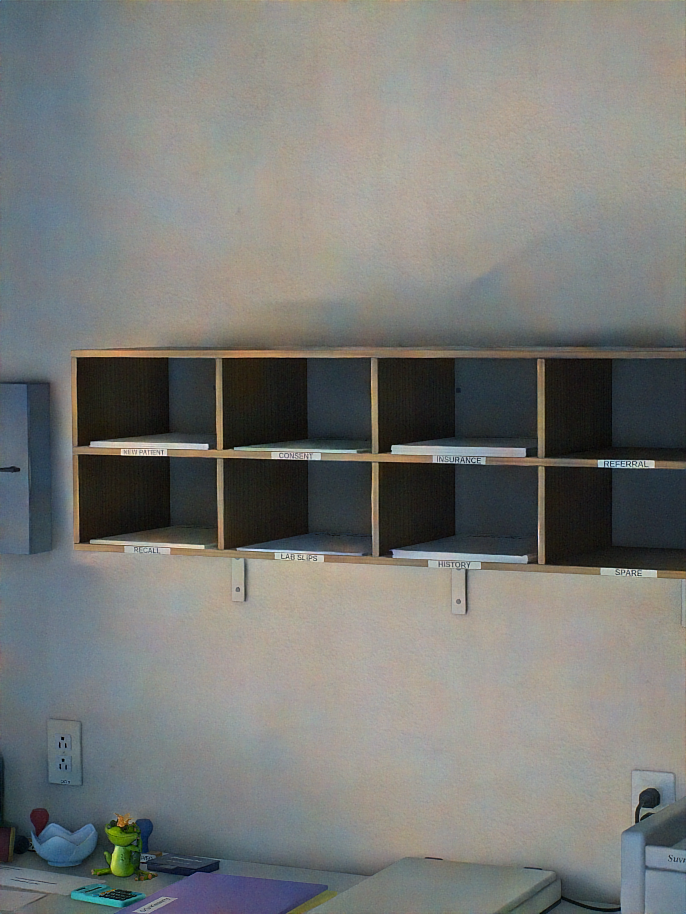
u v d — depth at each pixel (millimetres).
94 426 3722
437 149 3693
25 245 4059
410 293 3731
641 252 3551
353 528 3790
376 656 3799
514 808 3705
